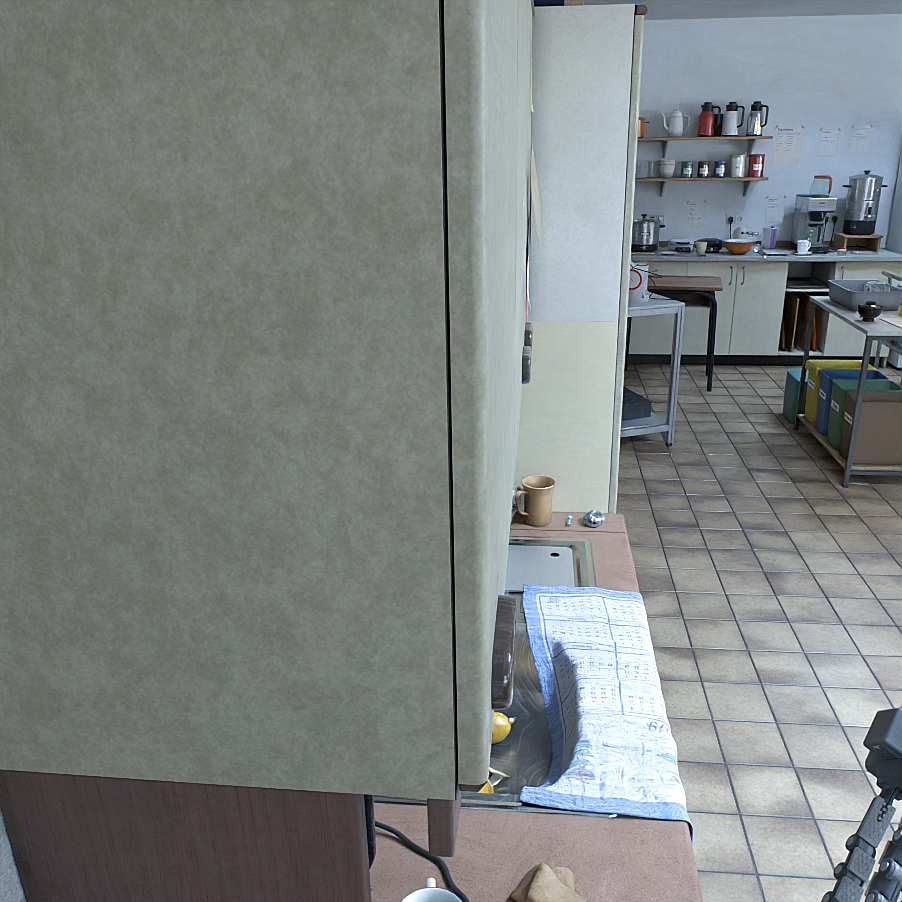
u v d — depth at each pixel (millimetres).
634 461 4828
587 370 1956
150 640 515
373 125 394
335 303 427
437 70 383
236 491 472
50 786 569
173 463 469
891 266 6338
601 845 1104
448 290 430
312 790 545
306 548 480
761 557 3709
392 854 1096
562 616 1623
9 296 444
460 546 473
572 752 1279
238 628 505
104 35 392
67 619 516
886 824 685
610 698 1382
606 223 1834
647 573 3593
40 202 424
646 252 6695
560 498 2080
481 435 450
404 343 431
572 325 1922
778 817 2296
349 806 547
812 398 5034
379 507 466
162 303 436
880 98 6451
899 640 3083
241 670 516
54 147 413
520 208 1049
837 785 2402
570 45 1715
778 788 2396
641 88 6602
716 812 2317
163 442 465
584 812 1153
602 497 2067
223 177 410
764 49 6414
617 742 1272
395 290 421
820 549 3770
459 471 456
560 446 2031
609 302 1895
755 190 6785
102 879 596
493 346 496
